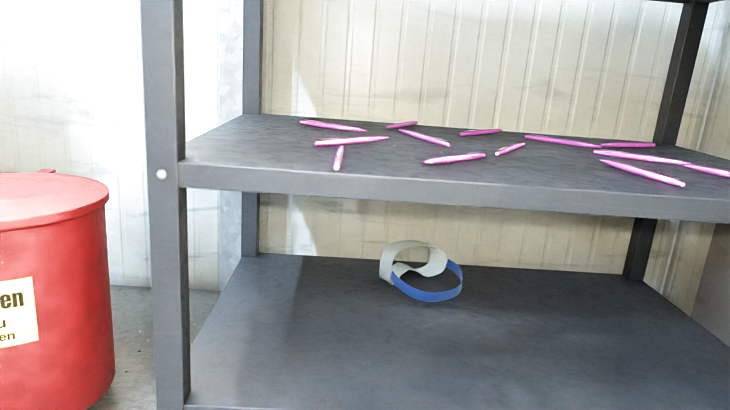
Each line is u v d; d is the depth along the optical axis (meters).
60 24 1.212
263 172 0.595
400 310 0.982
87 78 1.248
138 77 1.250
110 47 1.230
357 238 1.379
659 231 1.398
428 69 1.264
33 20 1.208
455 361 0.826
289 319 0.916
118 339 1.142
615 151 0.890
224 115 1.143
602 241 1.401
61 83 1.250
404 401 0.718
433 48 1.251
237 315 0.916
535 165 0.749
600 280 1.206
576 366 0.839
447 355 0.842
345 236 1.376
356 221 1.366
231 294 0.993
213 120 1.283
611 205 0.618
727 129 1.237
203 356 0.786
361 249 1.389
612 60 1.271
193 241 1.368
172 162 0.586
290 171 0.595
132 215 1.344
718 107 1.273
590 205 0.617
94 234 0.815
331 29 1.232
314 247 1.384
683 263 1.364
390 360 0.815
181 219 0.616
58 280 0.763
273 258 1.184
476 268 1.220
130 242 1.364
